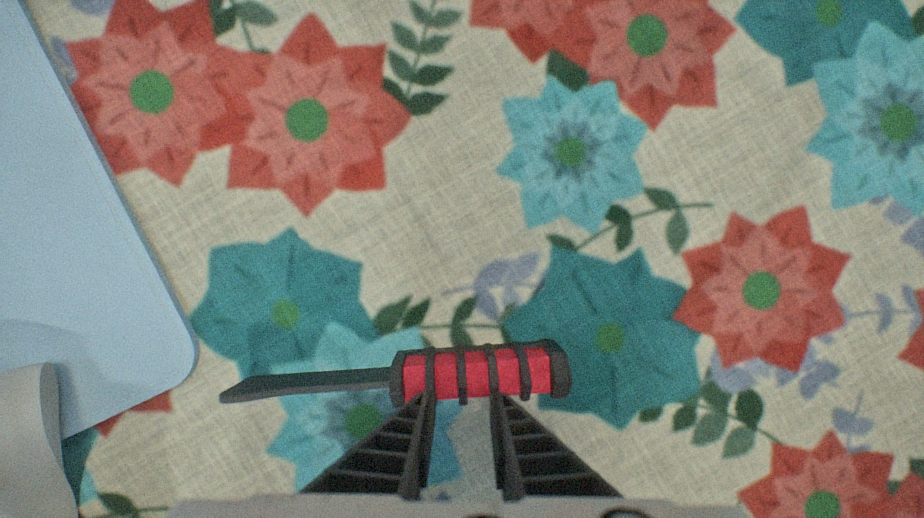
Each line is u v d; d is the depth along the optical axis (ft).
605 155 0.568
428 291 0.567
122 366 0.545
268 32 0.550
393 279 0.565
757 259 0.579
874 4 0.572
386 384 0.511
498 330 0.572
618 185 0.570
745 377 0.584
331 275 0.563
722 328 0.581
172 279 0.557
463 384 0.485
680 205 0.573
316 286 0.563
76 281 0.540
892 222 0.583
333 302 0.564
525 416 0.401
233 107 0.551
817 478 0.592
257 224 0.557
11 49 0.528
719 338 0.581
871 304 0.586
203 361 0.561
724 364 0.583
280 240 0.559
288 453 0.569
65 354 0.542
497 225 0.567
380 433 0.358
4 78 0.529
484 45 0.558
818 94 0.574
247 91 0.551
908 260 0.586
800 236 0.580
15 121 0.531
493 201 0.566
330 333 0.565
